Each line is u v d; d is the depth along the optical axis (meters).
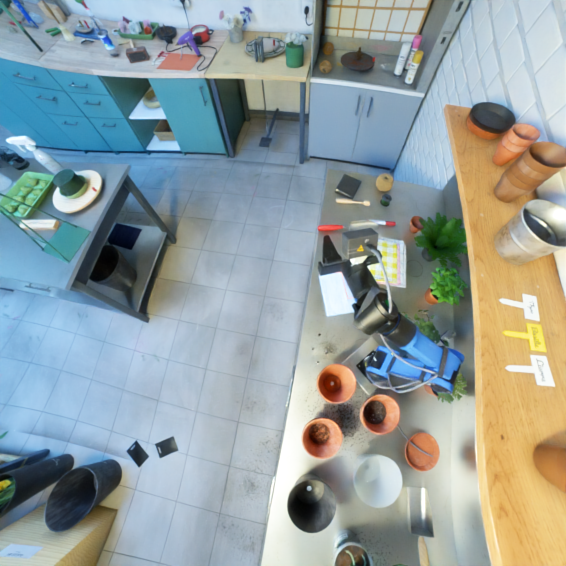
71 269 1.144
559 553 0.393
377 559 0.734
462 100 1.146
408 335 0.497
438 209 1.217
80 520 1.268
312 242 2.158
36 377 1.791
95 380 1.782
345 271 0.567
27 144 1.231
